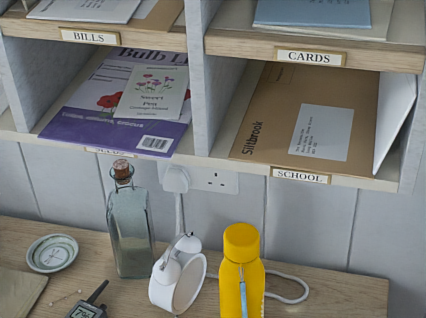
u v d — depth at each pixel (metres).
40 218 1.237
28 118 0.723
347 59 0.562
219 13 0.623
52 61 0.762
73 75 0.824
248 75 0.818
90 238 1.170
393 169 0.652
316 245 1.083
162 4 0.639
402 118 0.589
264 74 0.812
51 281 1.088
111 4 0.636
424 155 0.905
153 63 0.841
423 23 0.590
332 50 0.560
